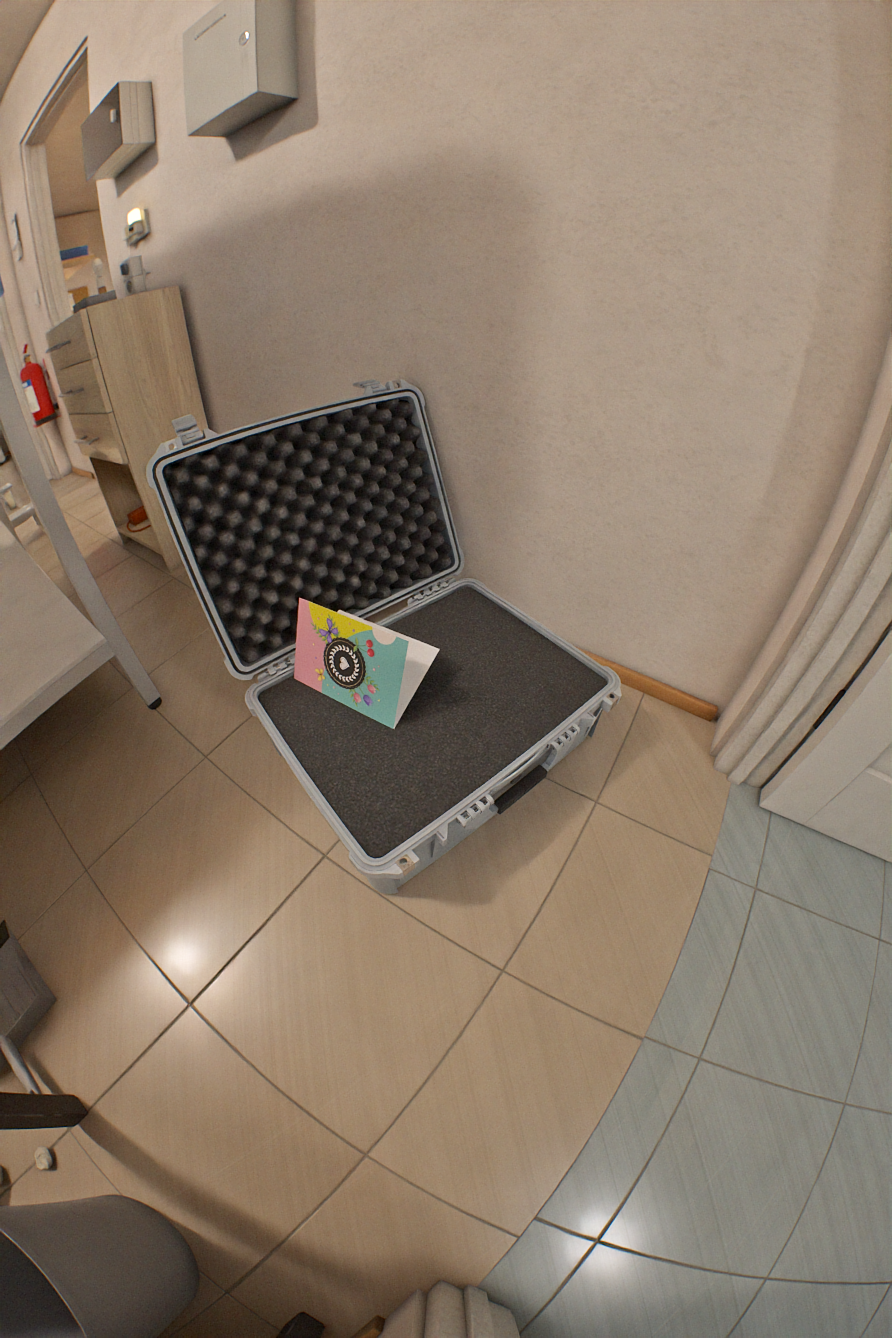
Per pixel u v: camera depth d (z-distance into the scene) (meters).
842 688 0.530
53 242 1.207
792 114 0.194
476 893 0.645
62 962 0.504
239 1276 0.191
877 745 0.491
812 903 0.557
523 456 0.777
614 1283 0.185
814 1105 0.315
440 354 0.730
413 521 0.869
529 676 0.764
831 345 0.379
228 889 0.640
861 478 0.401
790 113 0.195
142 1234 0.183
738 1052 0.414
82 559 0.656
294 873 0.668
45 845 0.656
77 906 0.582
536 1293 0.190
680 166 0.331
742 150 0.271
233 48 0.315
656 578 0.770
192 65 0.351
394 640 0.642
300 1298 0.178
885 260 0.258
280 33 0.310
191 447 0.603
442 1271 0.227
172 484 0.616
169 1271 0.151
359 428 0.757
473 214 0.522
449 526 0.917
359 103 0.430
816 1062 0.364
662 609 0.800
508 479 0.826
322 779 0.628
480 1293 0.193
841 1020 0.399
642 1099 0.393
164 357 0.987
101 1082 0.376
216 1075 0.424
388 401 0.770
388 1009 0.517
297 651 0.747
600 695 0.716
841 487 0.476
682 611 0.776
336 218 0.623
